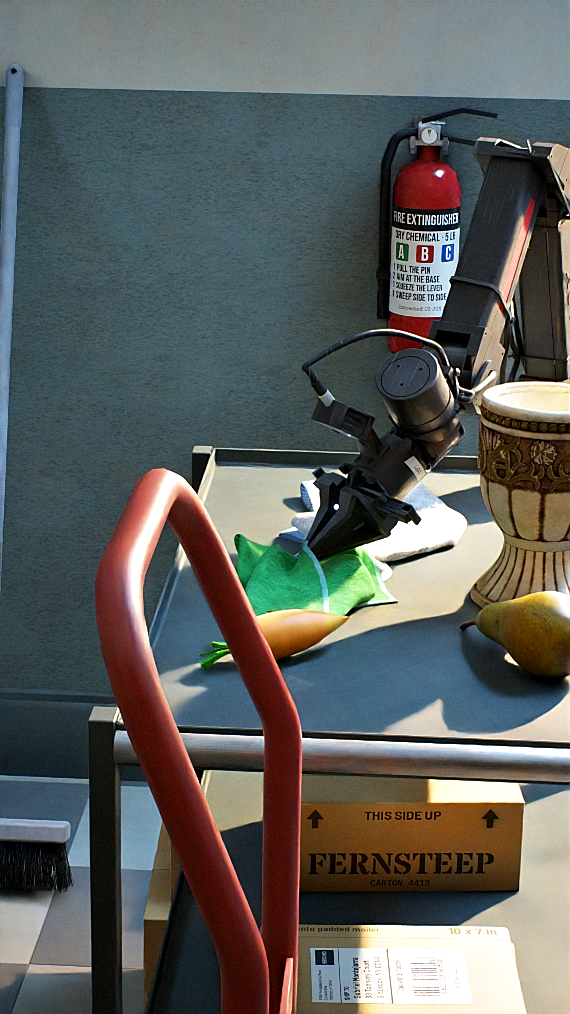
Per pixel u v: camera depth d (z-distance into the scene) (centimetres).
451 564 205.7
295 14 320.5
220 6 320.9
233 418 341.1
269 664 130.6
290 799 133.5
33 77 326.2
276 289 334.0
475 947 201.0
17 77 323.8
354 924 209.8
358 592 191.9
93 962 169.0
